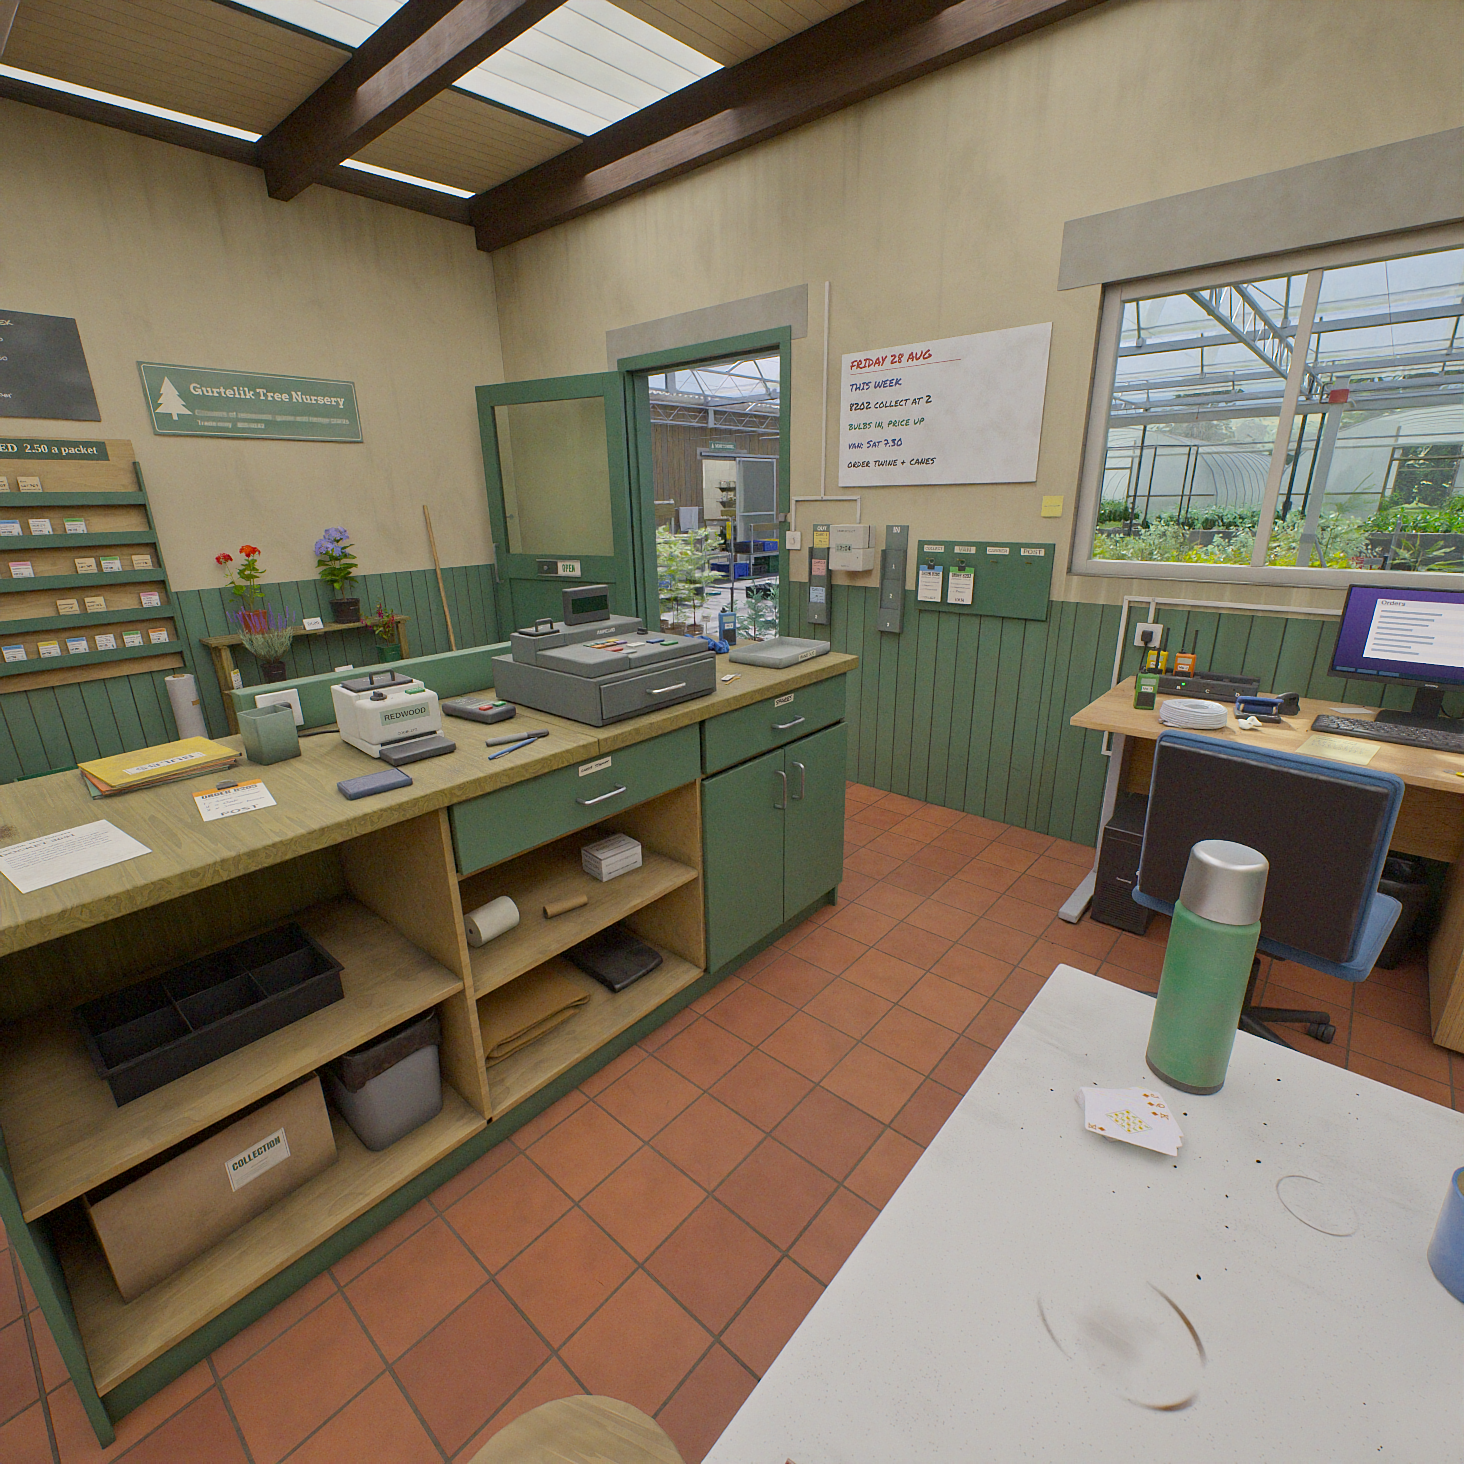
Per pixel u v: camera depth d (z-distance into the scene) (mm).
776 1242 1459
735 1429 567
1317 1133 816
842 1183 1581
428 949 1588
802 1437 561
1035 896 2683
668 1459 766
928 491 3136
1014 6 2430
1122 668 2803
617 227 3907
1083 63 2431
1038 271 2664
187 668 3841
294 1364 1267
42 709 3444
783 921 2361
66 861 1079
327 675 1729
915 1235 712
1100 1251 694
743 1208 1529
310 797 1302
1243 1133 818
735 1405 1199
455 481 4733
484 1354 1276
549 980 1997
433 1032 1562
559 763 1527
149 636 3678
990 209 2717
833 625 3621
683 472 14055
